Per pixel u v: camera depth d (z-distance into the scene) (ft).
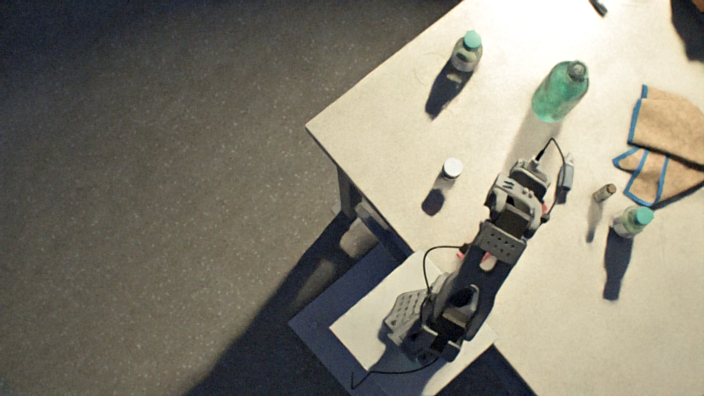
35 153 6.352
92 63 6.489
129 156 6.342
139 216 6.255
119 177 6.311
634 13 3.775
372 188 3.618
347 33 6.516
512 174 2.710
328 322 6.067
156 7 6.574
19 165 6.335
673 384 3.449
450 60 3.724
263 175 6.309
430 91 3.697
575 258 3.558
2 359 6.045
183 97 6.426
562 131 3.663
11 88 6.459
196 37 6.519
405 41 6.503
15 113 6.418
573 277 3.543
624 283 3.536
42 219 6.253
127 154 6.345
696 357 3.470
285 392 6.013
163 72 6.466
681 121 3.575
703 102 3.692
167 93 6.433
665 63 3.727
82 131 6.382
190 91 6.435
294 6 6.562
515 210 2.505
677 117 3.579
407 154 3.645
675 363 3.467
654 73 3.717
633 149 3.628
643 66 3.723
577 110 3.681
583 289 3.533
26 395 5.994
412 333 3.150
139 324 6.104
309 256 6.196
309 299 6.138
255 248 6.208
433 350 2.653
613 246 3.567
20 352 6.057
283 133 6.368
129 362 6.051
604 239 3.573
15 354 6.054
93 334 6.088
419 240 3.576
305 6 6.562
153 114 6.403
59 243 6.217
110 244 6.216
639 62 3.727
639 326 3.500
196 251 6.205
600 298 3.525
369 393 5.971
